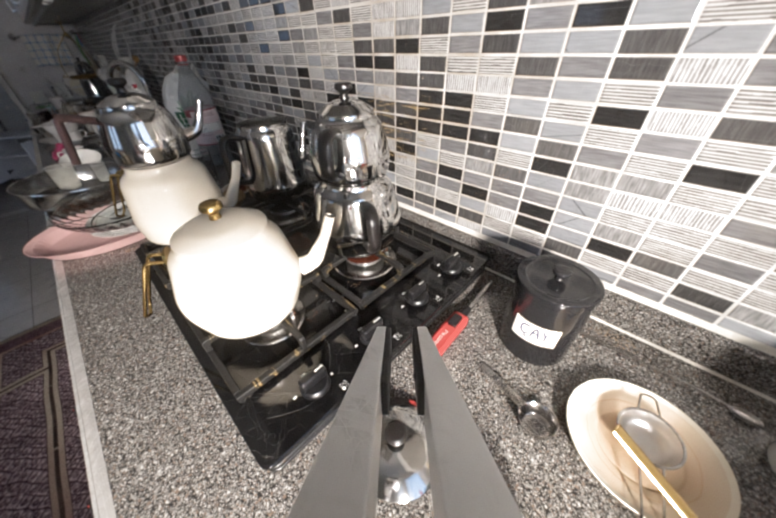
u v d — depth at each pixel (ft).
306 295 1.592
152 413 1.244
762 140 0.945
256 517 0.959
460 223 1.970
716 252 1.146
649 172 1.175
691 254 1.202
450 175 1.848
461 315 1.525
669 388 1.240
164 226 1.729
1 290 6.480
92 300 1.820
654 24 0.990
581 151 1.303
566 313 1.116
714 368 1.276
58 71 8.980
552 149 1.380
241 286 1.058
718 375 1.273
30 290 6.440
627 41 1.052
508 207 1.673
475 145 1.639
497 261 1.823
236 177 1.828
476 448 0.178
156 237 1.780
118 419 1.230
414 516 0.945
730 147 0.999
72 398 4.383
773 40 0.850
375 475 0.196
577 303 1.093
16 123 12.745
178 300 1.105
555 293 1.143
